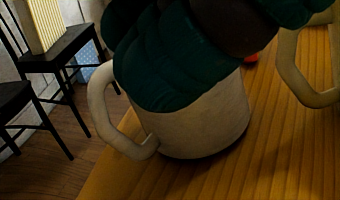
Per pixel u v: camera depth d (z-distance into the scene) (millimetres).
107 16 69
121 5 68
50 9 1366
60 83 1233
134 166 203
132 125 248
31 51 1281
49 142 1332
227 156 206
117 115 1535
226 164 199
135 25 59
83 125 1343
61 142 1163
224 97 195
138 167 202
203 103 185
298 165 190
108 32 69
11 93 947
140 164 205
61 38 1418
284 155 199
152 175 194
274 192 173
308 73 280
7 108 883
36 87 1526
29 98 1020
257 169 192
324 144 202
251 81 284
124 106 1605
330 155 192
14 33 1381
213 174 192
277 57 188
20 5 1185
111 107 1608
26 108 1407
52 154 1242
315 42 328
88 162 1201
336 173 178
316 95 205
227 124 201
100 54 1598
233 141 208
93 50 1992
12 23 1369
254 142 215
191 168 199
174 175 193
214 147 199
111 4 70
